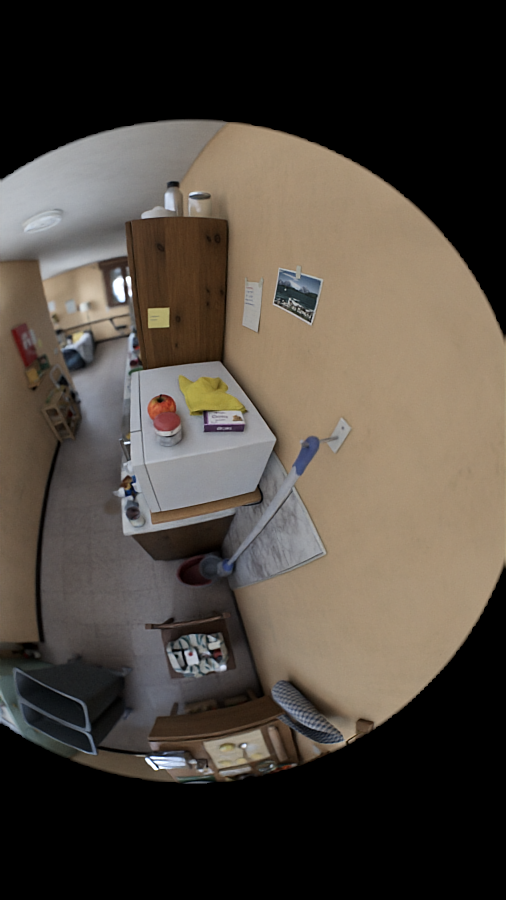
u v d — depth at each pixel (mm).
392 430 192
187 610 1354
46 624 1101
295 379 403
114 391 3486
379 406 209
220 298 608
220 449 463
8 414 1488
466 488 69
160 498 566
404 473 177
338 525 327
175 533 1092
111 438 2678
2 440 1374
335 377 286
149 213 326
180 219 353
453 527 82
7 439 1455
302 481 448
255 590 874
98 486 2173
